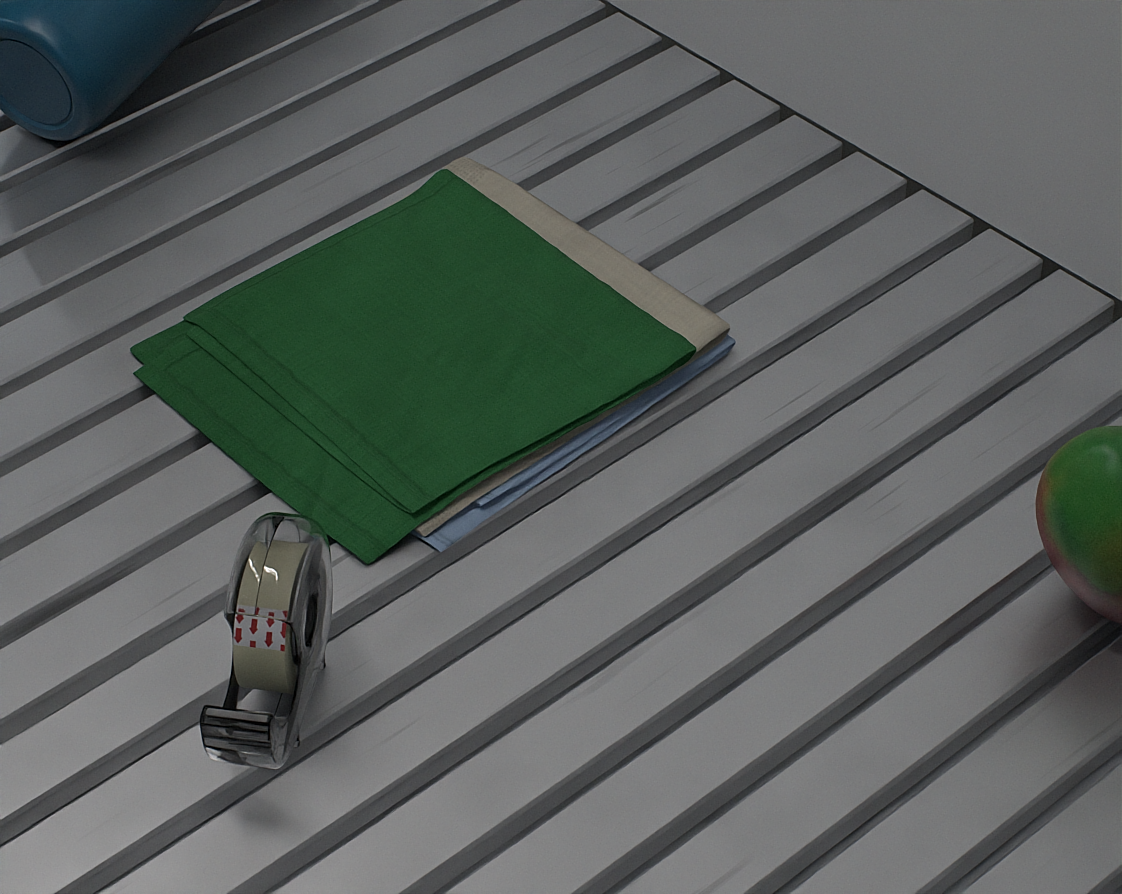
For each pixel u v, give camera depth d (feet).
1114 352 3.852
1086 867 3.155
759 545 3.570
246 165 4.177
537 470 3.641
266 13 4.495
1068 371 3.820
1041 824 3.254
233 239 4.038
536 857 3.162
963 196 4.086
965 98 3.984
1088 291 3.955
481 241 3.967
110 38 4.105
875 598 3.482
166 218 4.076
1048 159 3.914
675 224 4.070
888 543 3.558
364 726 3.314
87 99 4.095
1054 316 3.912
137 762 3.269
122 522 3.581
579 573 3.553
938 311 3.919
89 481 3.640
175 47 4.276
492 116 4.277
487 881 3.135
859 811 3.223
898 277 4.014
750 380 3.802
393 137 4.234
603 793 3.235
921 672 3.385
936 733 3.309
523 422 3.667
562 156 4.203
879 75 4.101
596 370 3.750
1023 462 3.684
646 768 3.265
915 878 3.142
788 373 3.814
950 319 3.910
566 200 4.114
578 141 4.228
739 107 4.299
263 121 4.289
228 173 4.161
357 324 3.824
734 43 4.323
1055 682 3.428
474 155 4.199
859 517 3.595
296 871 3.195
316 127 4.253
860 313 3.915
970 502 3.631
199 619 3.486
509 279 3.902
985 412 3.754
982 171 4.029
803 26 4.180
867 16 4.061
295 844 3.175
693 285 3.961
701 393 3.796
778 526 3.585
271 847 3.171
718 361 3.833
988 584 3.502
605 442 3.704
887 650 3.413
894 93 4.095
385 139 4.230
